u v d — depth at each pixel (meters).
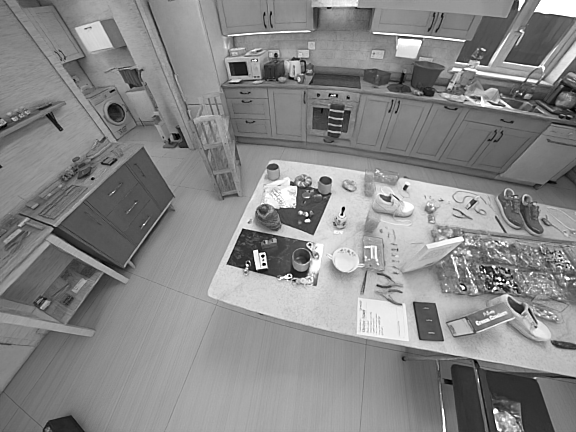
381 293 0.779
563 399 0.934
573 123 1.477
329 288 0.819
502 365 1.094
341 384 1.141
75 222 1.145
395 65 2.063
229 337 1.360
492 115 1.700
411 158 2.412
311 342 1.317
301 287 0.829
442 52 1.823
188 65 2.068
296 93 2.152
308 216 1.064
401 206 0.994
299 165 1.342
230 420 1.046
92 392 1.124
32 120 1.035
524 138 1.748
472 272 0.770
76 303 1.241
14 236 0.975
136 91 3.158
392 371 1.159
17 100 1.018
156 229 2.025
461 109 1.761
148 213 1.759
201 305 1.514
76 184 1.261
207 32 1.807
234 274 0.880
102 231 1.340
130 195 1.536
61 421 0.959
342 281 0.834
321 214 1.068
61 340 1.331
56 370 1.199
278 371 1.212
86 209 1.203
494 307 0.596
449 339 0.650
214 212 2.129
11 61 0.948
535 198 2.015
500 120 1.704
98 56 2.792
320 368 1.209
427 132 2.062
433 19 1.445
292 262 0.903
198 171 2.613
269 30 1.891
